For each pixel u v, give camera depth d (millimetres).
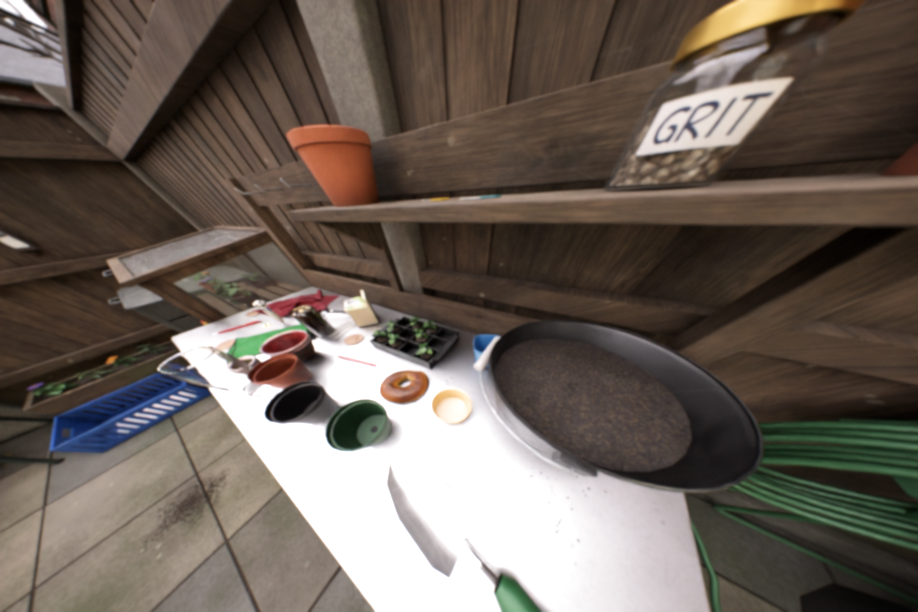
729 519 693
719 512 686
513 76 239
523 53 223
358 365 471
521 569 205
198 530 762
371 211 226
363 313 569
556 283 413
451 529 232
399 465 289
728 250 259
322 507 258
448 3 222
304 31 303
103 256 1129
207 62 400
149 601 630
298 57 330
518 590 184
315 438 333
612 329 287
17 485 935
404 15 243
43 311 1079
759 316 222
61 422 1040
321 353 517
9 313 1012
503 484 265
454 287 521
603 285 370
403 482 271
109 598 640
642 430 205
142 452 1026
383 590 200
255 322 668
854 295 179
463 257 483
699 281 297
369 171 286
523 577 201
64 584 671
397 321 559
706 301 314
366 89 285
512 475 272
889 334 238
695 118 113
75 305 1145
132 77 514
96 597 643
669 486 136
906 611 499
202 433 1091
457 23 229
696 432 198
